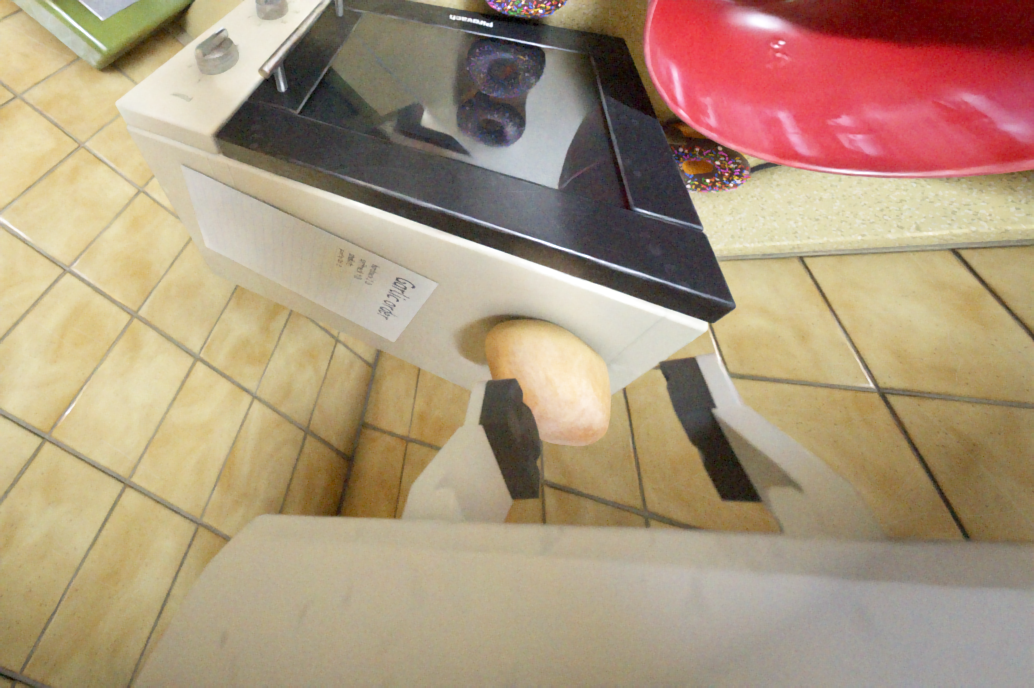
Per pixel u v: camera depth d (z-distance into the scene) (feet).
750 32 1.163
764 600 0.165
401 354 1.396
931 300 1.063
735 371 1.211
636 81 1.146
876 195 1.237
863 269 1.186
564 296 0.802
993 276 1.023
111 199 1.680
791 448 0.229
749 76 1.091
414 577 0.229
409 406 1.829
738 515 1.020
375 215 0.888
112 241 1.613
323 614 0.232
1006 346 0.942
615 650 0.170
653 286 0.693
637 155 0.916
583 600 0.189
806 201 1.344
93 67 1.822
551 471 1.328
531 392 0.790
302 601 0.244
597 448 1.293
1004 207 1.052
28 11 1.718
